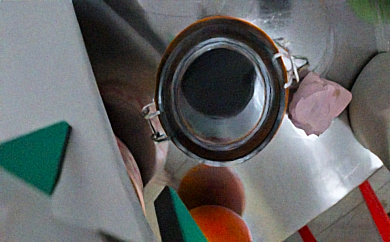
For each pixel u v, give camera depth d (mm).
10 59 119
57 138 85
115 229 94
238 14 193
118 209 96
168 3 193
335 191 236
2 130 116
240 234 201
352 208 1110
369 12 182
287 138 222
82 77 110
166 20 197
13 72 117
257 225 253
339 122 214
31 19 113
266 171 233
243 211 249
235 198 244
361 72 193
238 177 237
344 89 185
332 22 188
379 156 165
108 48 207
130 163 187
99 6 196
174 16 196
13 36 118
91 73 143
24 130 112
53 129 87
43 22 112
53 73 106
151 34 201
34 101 109
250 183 238
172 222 105
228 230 199
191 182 241
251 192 241
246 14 192
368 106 175
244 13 192
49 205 59
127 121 226
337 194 237
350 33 189
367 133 180
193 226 109
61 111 103
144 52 206
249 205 246
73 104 104
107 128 129
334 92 183
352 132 216
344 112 211
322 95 182
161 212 114
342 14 185
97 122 106
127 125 227
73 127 101
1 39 123
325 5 185
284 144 224
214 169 236
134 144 233
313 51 197
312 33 192
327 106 186
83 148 100
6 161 60
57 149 81
